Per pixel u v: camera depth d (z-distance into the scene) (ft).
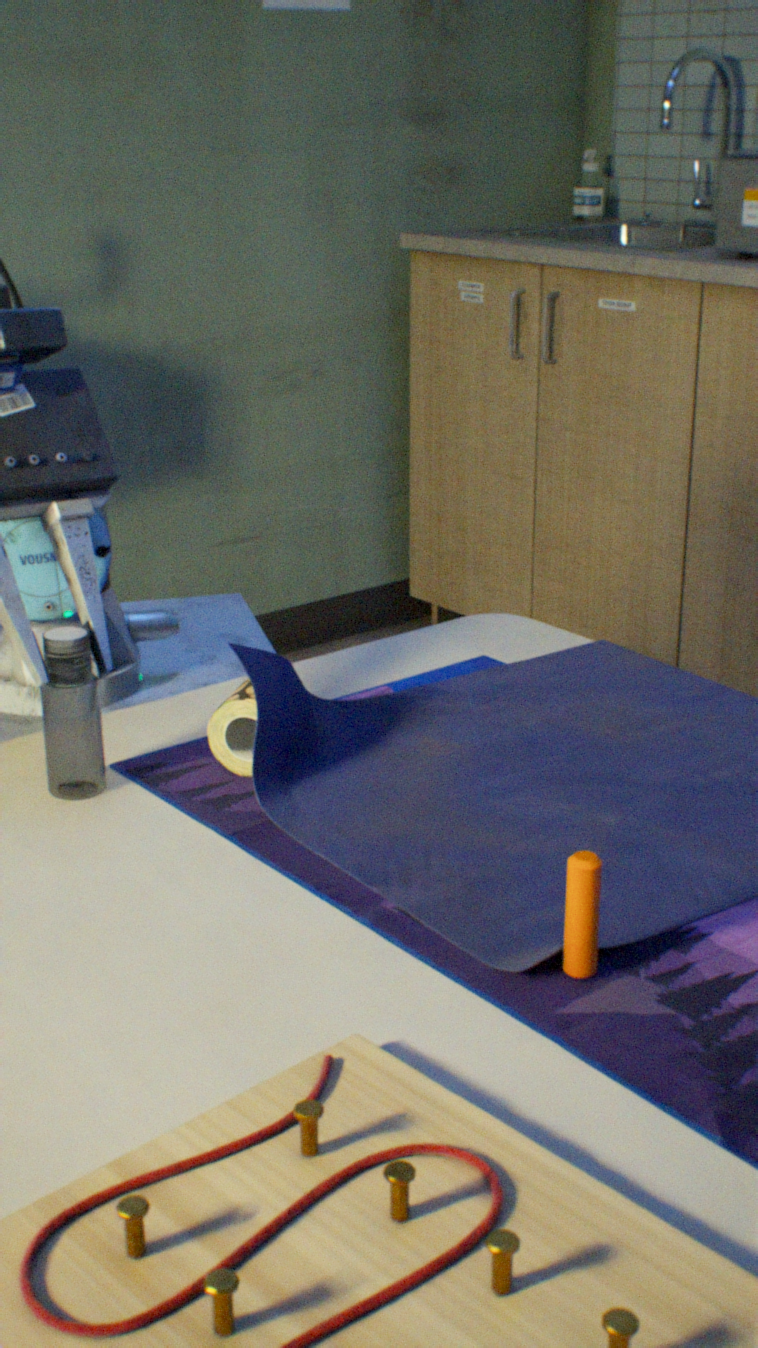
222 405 10.700
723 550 9.361
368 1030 2.294
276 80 10.287
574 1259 1.788
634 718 3.405
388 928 2.566
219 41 9.948
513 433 10.546
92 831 2.913
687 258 9.147
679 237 9.775
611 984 2.405
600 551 10.159
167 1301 1.710
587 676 3.663
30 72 9.220
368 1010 2.344
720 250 9.595
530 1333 1.681
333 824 2.921
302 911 2.627
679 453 9.459
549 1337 1.676
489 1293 1.737
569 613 10.513
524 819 2.920
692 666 9.760
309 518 11.445
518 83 11.596
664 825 2.908
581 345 9.885
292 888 2.703
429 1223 1.845
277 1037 2.278
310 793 3.043
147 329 10.174
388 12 10.700
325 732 3.299
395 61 10.845
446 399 10.998
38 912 2.627
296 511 11.351
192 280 10.289
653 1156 2.021
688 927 2.567
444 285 10.751
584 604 10.382
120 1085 2.169
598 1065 2.205
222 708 3.094
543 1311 1.712
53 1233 1.831
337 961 2.476
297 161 10.557
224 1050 2.247
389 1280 1.757
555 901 2.642
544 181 12.019
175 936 2.551
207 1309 1.716
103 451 3.131
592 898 2.361
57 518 3.066
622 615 10.133
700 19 11.045
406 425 11.796
